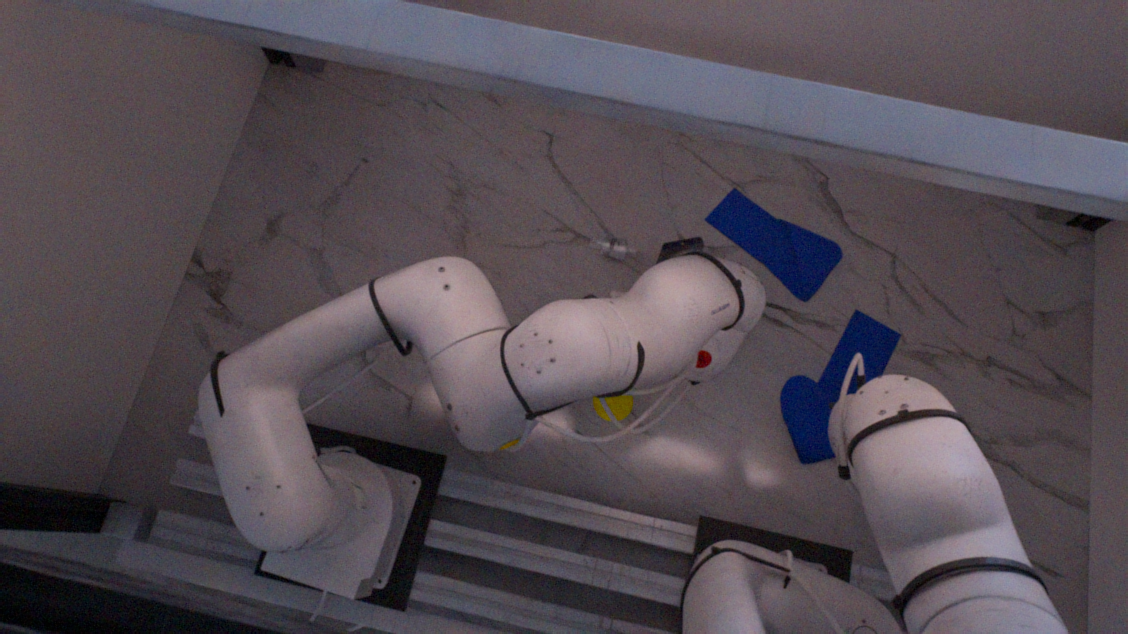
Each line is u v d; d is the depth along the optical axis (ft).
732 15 2.784
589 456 3.047
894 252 3.316
